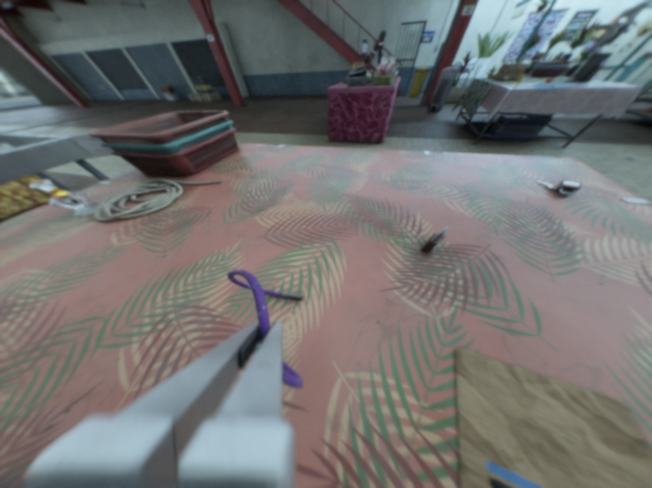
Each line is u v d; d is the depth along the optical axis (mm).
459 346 211
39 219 442
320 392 187
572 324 223
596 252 299
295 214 411
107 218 412
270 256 324
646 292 247
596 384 182
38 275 316
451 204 413
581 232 333
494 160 571
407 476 147
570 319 227
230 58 7672
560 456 150
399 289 267
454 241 330
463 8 3854
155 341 230
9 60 8822
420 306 247
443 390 184
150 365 211
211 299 268
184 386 68
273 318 244
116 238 378
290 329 233
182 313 255
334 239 348
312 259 315
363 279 281
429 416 171
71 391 197
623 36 5201
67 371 210
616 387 180
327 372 199
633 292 248
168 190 489
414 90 5226
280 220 398
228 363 85
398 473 148
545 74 3070
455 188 462
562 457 150
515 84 2545
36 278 311
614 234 326
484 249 314
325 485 146
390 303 252
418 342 216
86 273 314
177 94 9617
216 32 5300
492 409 172
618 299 242
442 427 166
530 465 148
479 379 188
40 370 212
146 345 227
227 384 84
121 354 221
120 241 371
